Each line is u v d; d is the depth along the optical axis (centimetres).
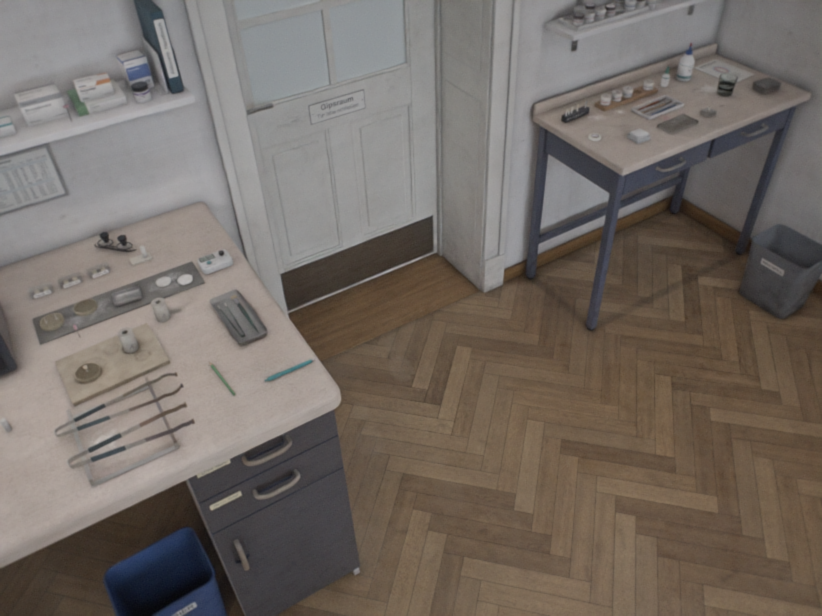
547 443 272.4
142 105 186.7
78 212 214.4
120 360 178.2
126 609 212.7
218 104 215.7
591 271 348.1
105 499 150.0
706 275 342.9
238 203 239.1
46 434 163.2
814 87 295.7
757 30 308.0
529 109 290.1
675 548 238.5
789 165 319.1
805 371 295.1
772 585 228.0
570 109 281.7
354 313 330.7
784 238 321.1
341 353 312.2
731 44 321.3
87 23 186.9
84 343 185.2
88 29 187.8
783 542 238.8
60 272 207.9
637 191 363.6
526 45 270.1
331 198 309.3
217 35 204.8
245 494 177.0
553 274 347.4
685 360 302.0
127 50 195.9
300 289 327.6
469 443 273.7
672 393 288.7
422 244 353.6
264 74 261.2
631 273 345.9
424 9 279.1
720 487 255.4
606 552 238.3
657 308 326.7
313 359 176.9
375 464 267.9
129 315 192.8
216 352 181.1
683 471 260.9
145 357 178.6
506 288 340.8
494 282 338.3
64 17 183.3
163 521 252.9
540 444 272.2
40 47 184.3
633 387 291.8
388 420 283.4
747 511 247.9
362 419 284.2
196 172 227.5
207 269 203.3
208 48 205.6
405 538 244.7
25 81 186.9
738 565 233.3
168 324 189.5
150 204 225.4
